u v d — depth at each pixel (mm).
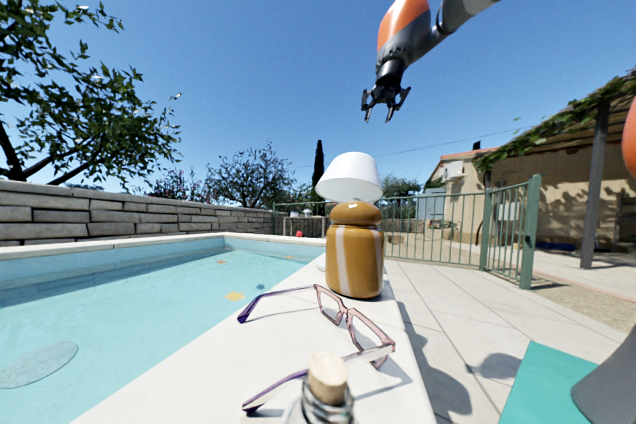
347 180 439
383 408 131
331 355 66
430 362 752
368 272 301
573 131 2481
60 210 1323
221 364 170
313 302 311
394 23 473
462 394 613
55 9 2279
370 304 298
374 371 164
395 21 472
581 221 3996
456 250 3845
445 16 395
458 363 748
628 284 1756
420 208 7944
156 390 144
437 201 6675
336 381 56
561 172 4120
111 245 1035
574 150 3973
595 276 2016
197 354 183
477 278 1903
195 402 134
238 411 128
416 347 841
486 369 719
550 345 864
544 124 2772
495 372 704
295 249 1339
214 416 125
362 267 301
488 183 4345
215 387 147
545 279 1895
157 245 1259
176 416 125
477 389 632
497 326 1017
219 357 179
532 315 1143
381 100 516
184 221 2150
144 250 1188
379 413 128
